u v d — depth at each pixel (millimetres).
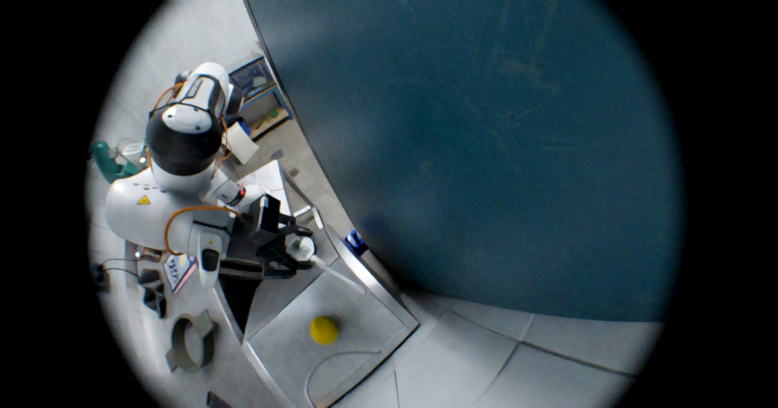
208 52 1056
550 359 92
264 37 165
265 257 241
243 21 1090
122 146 567
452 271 253
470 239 152
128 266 392
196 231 154
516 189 81
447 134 94
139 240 100
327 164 417
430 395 169
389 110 116
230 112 377
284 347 379
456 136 90
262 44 192
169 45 679
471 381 144
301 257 315
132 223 90
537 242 89
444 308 412
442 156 110
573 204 58
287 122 2213
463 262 199
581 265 68
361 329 417
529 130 57
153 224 111
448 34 52
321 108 203
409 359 308
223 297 478
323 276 479
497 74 51
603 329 67
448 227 171
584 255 64
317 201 1627
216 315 422
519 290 138
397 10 56
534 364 101
